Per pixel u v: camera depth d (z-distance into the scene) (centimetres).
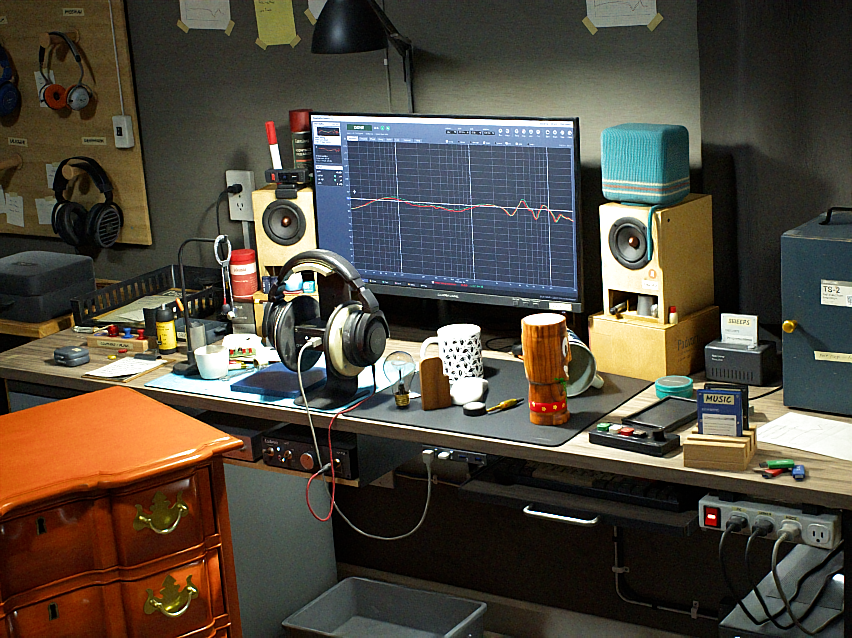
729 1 294.6
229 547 281.1
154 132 384.8
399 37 315.0
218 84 370.0
